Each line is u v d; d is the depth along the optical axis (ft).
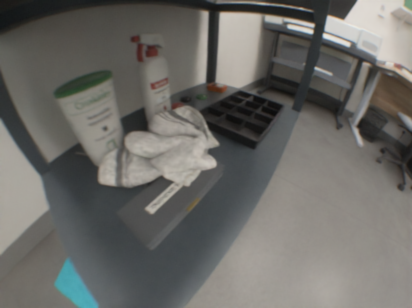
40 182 1.208
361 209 1.840
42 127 1.066
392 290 0.720
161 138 1.041
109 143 0.935
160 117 1.326
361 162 2.732
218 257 0.650
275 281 1.285
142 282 0.537
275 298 1.144
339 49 2.788
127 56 1.532
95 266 0.547
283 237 1.664
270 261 1.459
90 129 0.787
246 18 2.971
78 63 1.109
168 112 1.369
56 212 0.712
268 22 3.359
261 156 1.171
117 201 0.837
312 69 1.426
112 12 1.052
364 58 2.281
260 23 3.620
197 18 1.981
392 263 1.019
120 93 1.728
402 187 1.946
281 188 2.220
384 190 2.085
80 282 1.088
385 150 2.969
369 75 3.198
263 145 1.272
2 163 0.741
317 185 2.255
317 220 1.797
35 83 0.825
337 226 1.690
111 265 0.569
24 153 0.717
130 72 1.688
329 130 3.673
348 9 0.663
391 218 1.588
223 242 0.706
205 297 1.193
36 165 0.838
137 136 1.074
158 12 1.458
